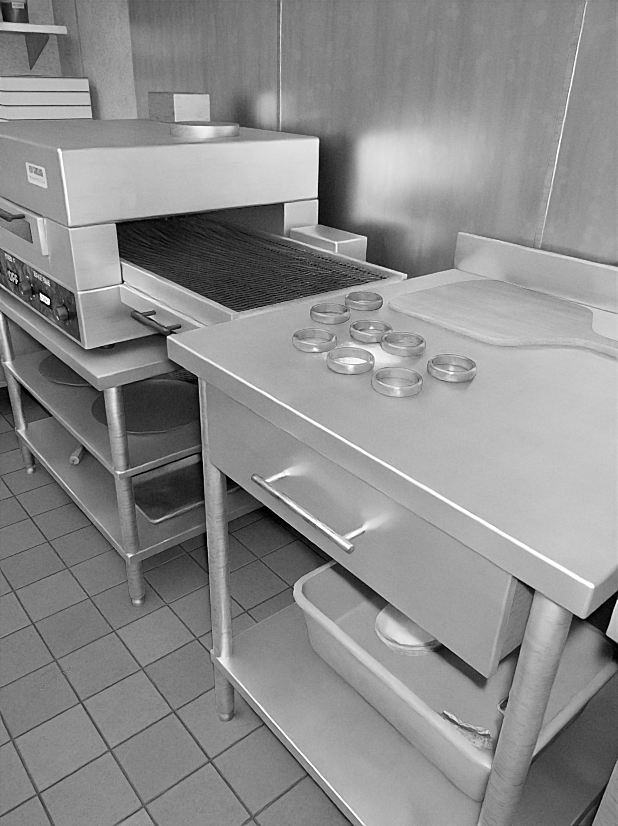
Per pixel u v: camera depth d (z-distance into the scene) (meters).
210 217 1.899
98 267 1.399
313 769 1.149
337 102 1.664
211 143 1.462
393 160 1.576
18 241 1.566
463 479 0.701
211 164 1.480
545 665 0.672
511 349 1.041
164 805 1.283
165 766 1.355
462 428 0.802
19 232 1.541
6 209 1.568
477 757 1.012
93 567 1.887
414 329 1.111
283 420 0.857
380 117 1.571
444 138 1.449
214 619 1.311
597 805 1.306
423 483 0.692
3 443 2.490
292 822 1.260
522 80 1.275
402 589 0.791
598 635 1.242
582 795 1.117
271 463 0.946
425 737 1.137
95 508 1.839
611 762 1.173
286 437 0.896
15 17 2.525
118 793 1.302
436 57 1.408
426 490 0.684
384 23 1.487
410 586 0.778
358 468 0.762
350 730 1.216
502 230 1.401
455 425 0.809
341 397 0.870
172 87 2.224
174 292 1.277
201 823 1.254
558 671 1.324
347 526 0.843
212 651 1.372
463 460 0.735
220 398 1.010
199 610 1.748
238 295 1.359
